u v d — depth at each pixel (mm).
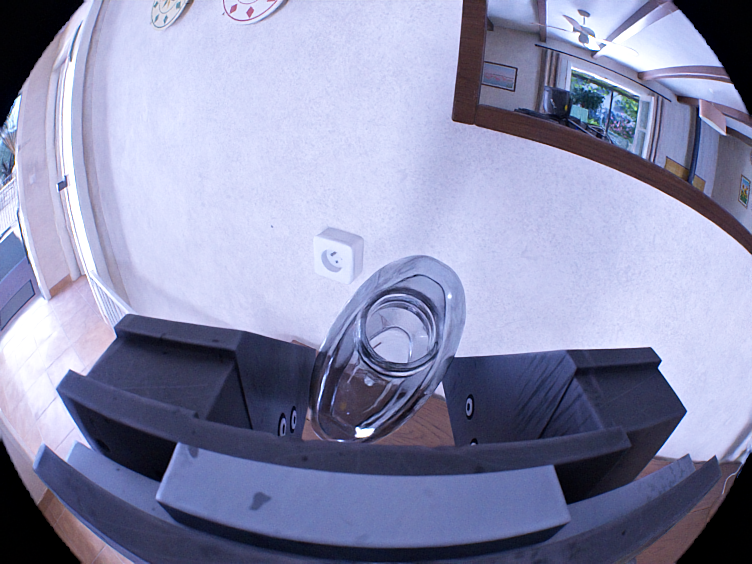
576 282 410
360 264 548
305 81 433
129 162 746
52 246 1811
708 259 284
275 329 761
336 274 541
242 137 532
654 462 444
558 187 364
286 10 375
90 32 485
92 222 954
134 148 704
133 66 560
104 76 635
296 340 720
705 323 318
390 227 500
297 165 514
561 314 442
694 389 364
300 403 105
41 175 1453
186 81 519
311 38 391
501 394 78
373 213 500
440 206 449
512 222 415
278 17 386
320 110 449
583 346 447
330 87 424
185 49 478
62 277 1997
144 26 478
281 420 77
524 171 375
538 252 417
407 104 395
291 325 724
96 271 1046
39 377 1234
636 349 53
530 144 355
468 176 411
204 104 530
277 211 581
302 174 519
